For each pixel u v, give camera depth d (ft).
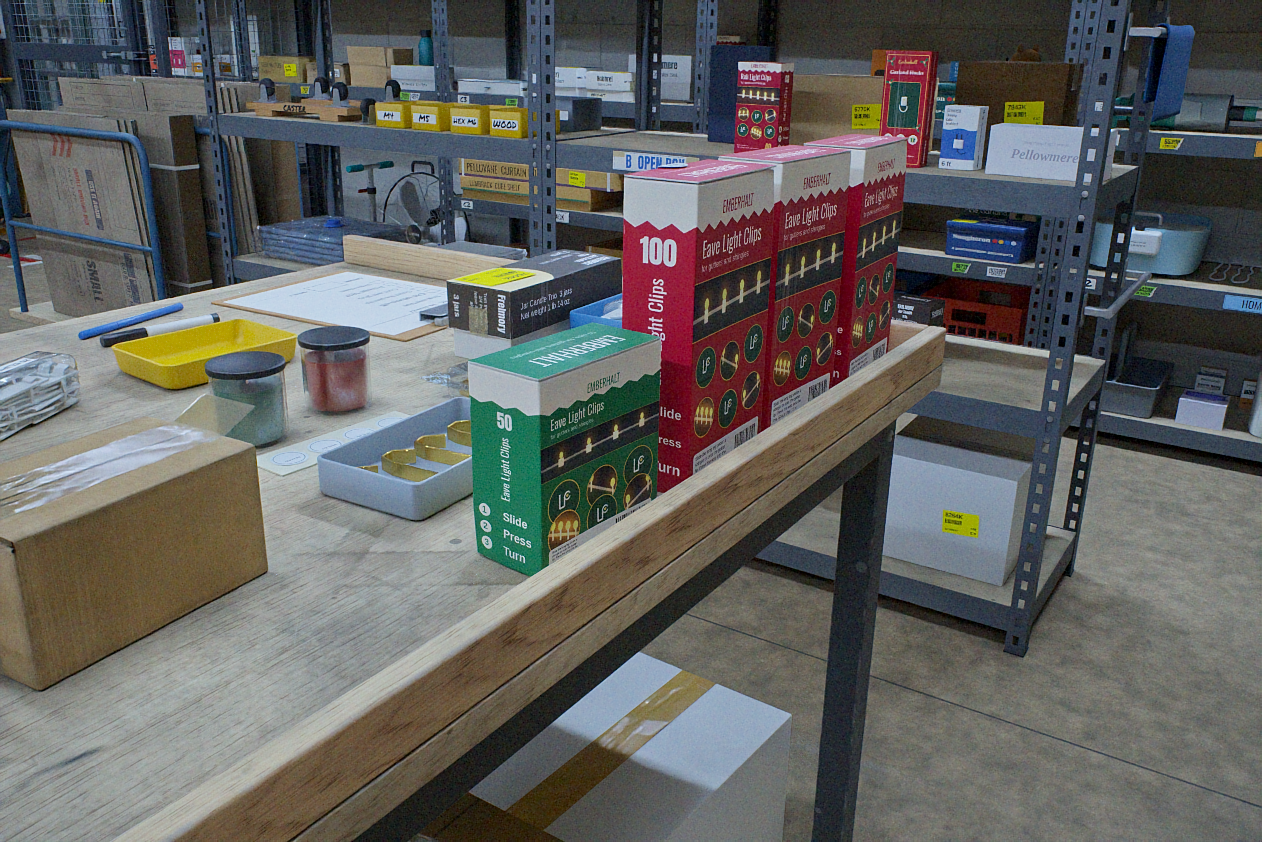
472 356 3.749
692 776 3.699
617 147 8.025
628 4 14.360
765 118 7.555
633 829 3.449
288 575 2.262
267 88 10.237
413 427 2.917
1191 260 10.452
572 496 2.278
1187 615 7.800
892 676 7.000
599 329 2.462
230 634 2.040
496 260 4.714
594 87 13.275
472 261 4.784
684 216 2.439
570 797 3.586
